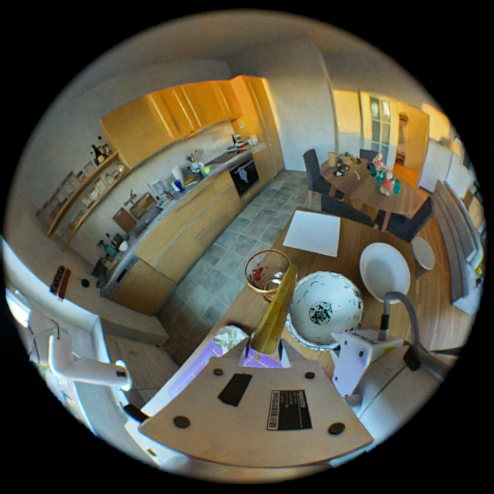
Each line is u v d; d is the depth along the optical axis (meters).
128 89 0.453
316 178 1.514
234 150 2.009
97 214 1.000
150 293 1.361
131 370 0.498
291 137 2.130
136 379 0.452
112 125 0.544
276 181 2.637
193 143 1.647
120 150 0.770
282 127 2.033
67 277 0.480
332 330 0.211
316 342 0.189
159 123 0.924
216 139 1.901
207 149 1.874
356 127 1.599
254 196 2.445
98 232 1.068
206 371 0.057
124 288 1.076
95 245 1.065
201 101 1.090
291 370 0.059
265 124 1.828
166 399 0.177
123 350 0.622
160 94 0.687
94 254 1.070
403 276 0.179
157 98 0.701
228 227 2.172
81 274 0.732
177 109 0.961
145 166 1.289
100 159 0.672
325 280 0.257
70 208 0.662
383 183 0.660
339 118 1.690
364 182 0.864
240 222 2.158
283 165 2.751
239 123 1.873
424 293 0.576
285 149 2.450
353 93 0.926
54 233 0.454
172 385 0.209
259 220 2.057
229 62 0.947
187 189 1.402
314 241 0.359
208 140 1.804
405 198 0.607
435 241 0.697
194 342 1.225
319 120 1.506
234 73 1.209
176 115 1.003
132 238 1.195
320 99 1.136
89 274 0.867
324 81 0.779
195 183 1.438
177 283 1.732
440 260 0.542
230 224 2.202
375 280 0.231
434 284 0.509
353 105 1.189
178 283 1.754
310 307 0.267
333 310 0.243
